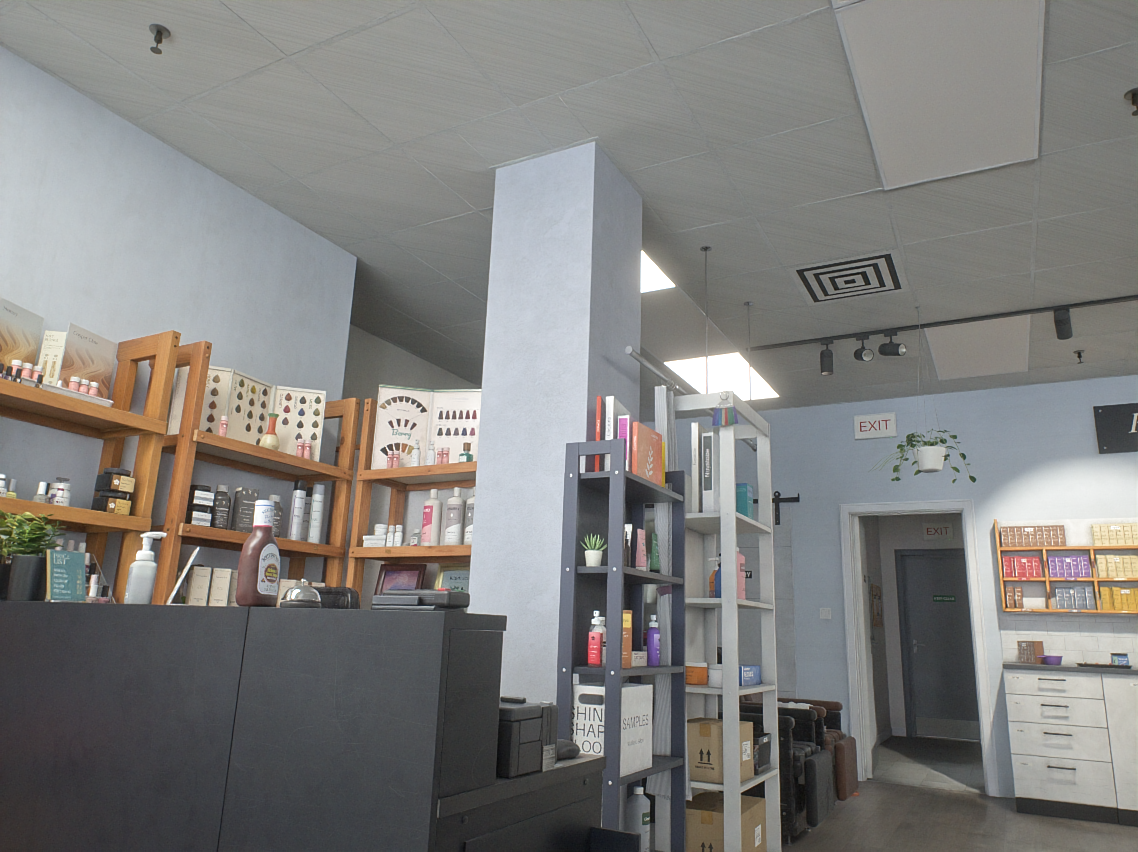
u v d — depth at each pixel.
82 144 3.126
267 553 1.787
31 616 2.000
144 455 2.913
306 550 3.448
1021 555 5.958
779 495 6.861
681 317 5.115
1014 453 6.145
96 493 2.998
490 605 3.037
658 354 5.804
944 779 6.325
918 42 2.706
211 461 3.427
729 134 3.253
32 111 2.969
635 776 2.592
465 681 1.453
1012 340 5.298
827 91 2.978
